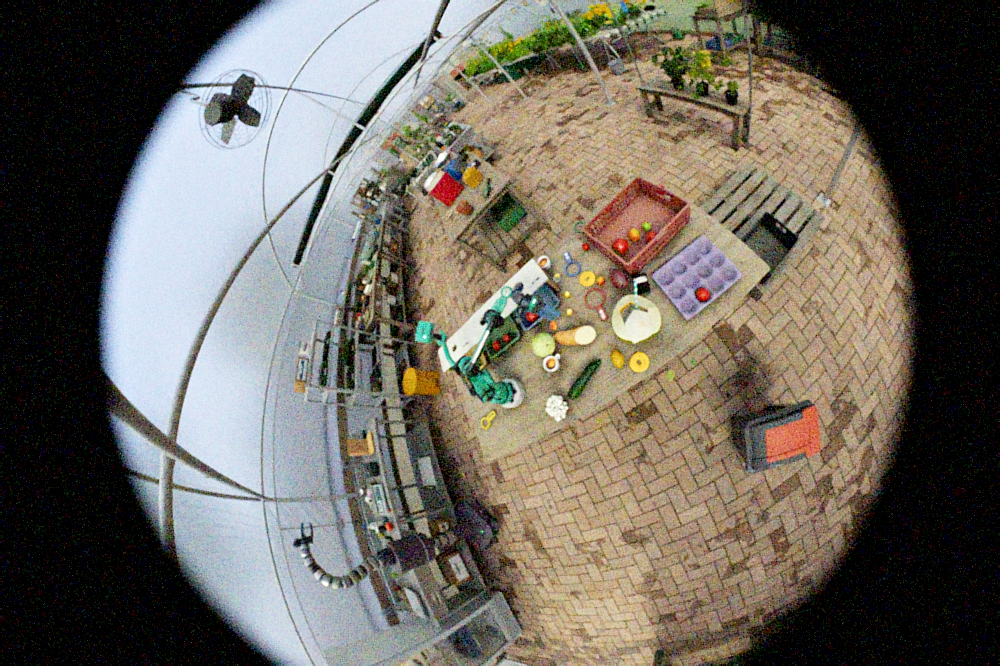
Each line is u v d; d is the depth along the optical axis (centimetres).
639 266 79.8
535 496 163.0
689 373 118.9
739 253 55.3
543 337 93.4
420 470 230.3
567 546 130.4
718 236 61.5
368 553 134.1
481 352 75.8
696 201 130.2
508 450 101.1
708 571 59.4
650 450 121.8
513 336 116.1
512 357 113.5
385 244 510.7
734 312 105.0
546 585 123.7
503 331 121.2
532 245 234.5
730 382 99.0
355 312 328.8
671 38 136.5
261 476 92.2
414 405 308.5
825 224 50.6
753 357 91.3
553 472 160.8
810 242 63.0
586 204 201.4
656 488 110.0
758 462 51.8
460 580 137.0
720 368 105.5
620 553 104.7
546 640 91.1
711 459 93.5
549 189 239.3
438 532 169.5
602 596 93.9
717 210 108.3
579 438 156.6
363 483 185.8
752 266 51.4
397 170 861.8
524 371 107.0
